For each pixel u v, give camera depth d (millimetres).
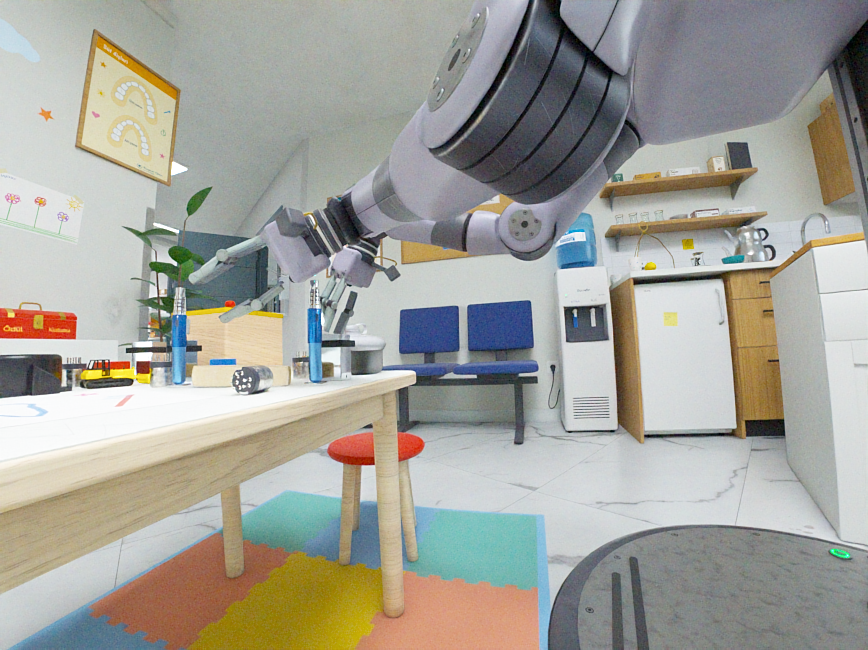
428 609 643
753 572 350
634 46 143
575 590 359
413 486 1324
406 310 2622
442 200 232
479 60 135
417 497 1218
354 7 1852
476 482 1337
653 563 389
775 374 1518
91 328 1379
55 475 143
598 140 154
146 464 185
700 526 458
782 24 227
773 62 263
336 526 997
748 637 269
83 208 1363
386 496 641
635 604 325
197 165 3401
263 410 284
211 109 2600
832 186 1863
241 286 4016
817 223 1941
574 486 1223
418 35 2075
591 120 149
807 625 272
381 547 640
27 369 361
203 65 2160
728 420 1588
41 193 1217
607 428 1918
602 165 519
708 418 1616
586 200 544
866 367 714
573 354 2005
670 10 236
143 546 862
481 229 582
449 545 880
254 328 682
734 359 1610
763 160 2062
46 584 687
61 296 1276
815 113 1984
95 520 196
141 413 242
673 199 2216
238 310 429
